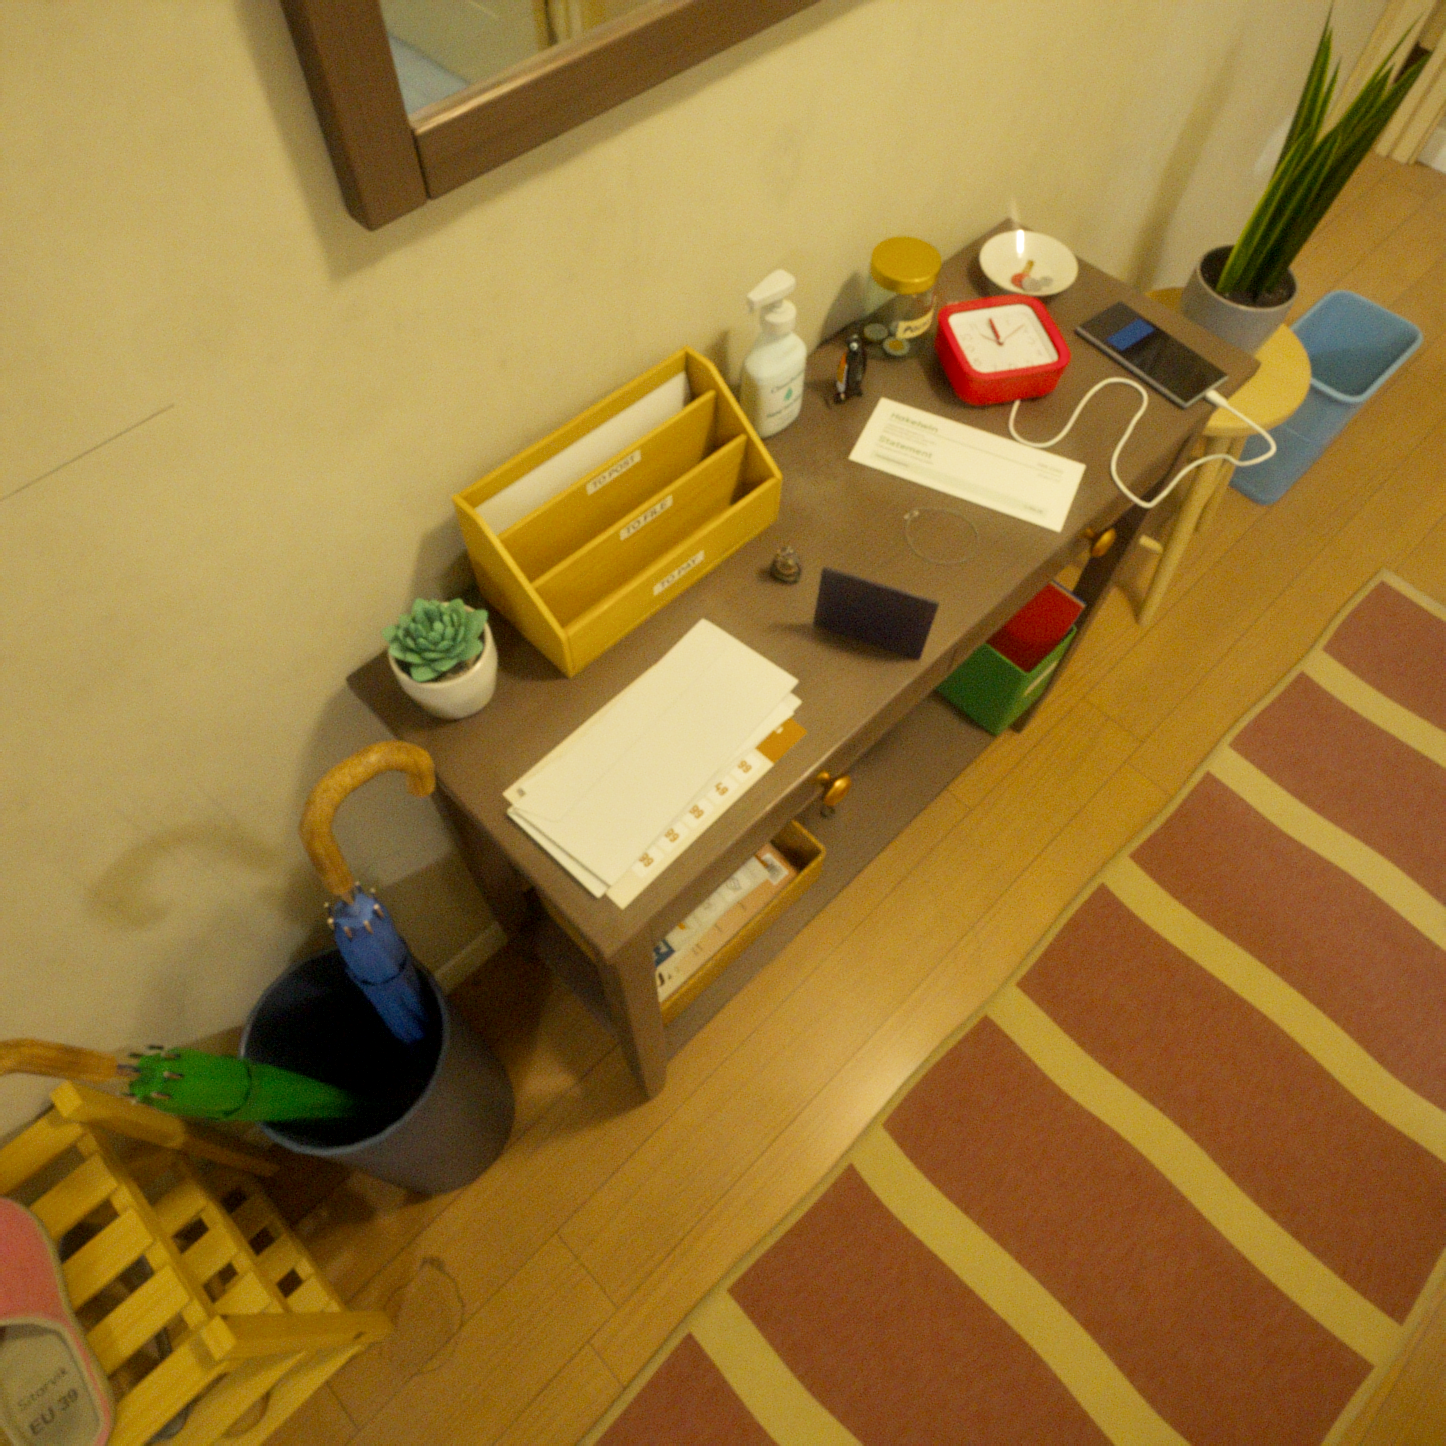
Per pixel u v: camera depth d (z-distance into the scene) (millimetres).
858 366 1018
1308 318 1886
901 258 1020
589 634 859
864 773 1551
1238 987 1565
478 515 807
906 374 1081
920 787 1541
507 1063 1495
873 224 1046
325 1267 1361
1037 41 1046
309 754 939
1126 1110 1473
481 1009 1533
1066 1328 1337
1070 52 1106
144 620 709
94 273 542
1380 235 2500
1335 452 2134
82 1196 948
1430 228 2517
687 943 1397
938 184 1086
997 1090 1481
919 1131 1451
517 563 858
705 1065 1498
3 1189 950
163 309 580
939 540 969
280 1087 984
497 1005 1536
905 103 954
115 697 734
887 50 887
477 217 693
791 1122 1461
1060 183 1292
